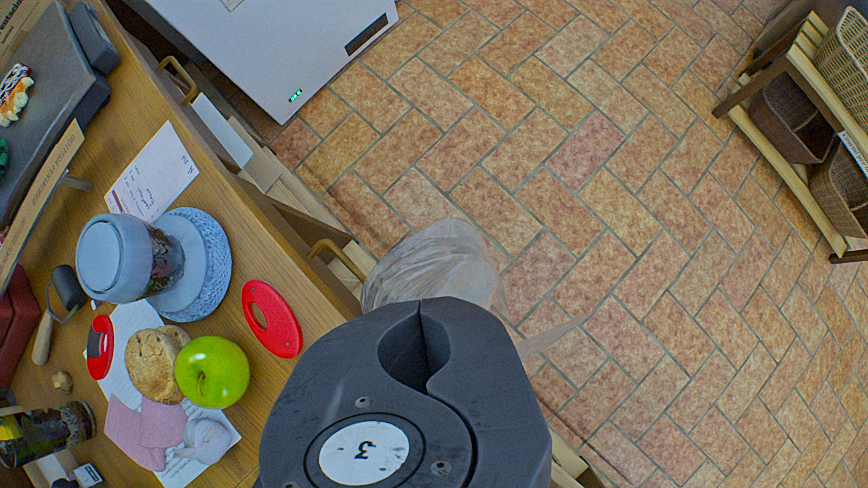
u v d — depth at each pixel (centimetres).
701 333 123.5
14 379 40.5
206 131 56.2
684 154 130.3
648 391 122.5
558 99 134.1
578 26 137.1
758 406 119.1
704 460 118.4
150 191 42.0
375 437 7.4
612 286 126.9
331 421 8.0
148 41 109.8
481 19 138.8
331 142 135.8
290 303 39.9
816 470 113.3
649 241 127.7
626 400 122.7
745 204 127.4
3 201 35.7
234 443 38.4
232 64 93.4
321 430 7.7
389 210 132.4
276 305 39.0
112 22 46.1
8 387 39.8
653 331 124.5
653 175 130.0
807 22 83.9
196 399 32.4
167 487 38.0
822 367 118.6
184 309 36.5
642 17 136.8
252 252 40.6
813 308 121.6
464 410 8.0
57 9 39.1
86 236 26.1
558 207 130.2
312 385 9.4
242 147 73.6
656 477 118.7
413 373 14.0
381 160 134.3
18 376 40.6
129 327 40.3
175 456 31.4
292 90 123.3
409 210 132.1
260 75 105.7
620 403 122.7
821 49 76.4
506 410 7.8
